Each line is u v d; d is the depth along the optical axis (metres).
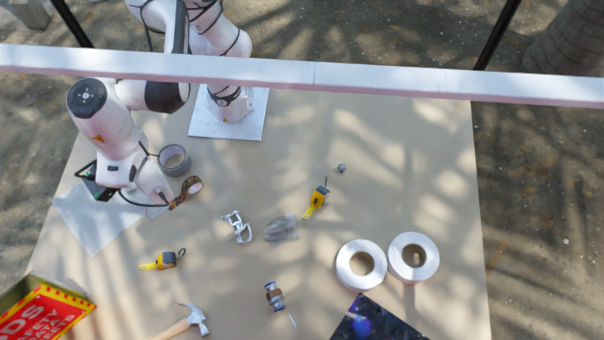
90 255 1.438
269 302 1.327
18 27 3.042
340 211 1.481
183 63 0.559
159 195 0.857
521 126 2.552
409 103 1.670
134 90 0.768
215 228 1.469
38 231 2.356
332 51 2.853
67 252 1.448
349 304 1.344
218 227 1.470
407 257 1.403
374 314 1.327
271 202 1.504
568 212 2.307
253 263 1.411
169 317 1.344
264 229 1.461
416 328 1.306
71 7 3.114
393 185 1.518
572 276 2.158
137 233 1.470
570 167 2.423
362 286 1.314
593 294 2.116
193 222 1.481
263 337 1.309
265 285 1.344
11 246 2.323
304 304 1.348
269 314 1.338
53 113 2.703
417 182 1.520
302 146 1.600
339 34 2.917
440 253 1.405
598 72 2.459
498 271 2.180
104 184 0.814
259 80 0.544
